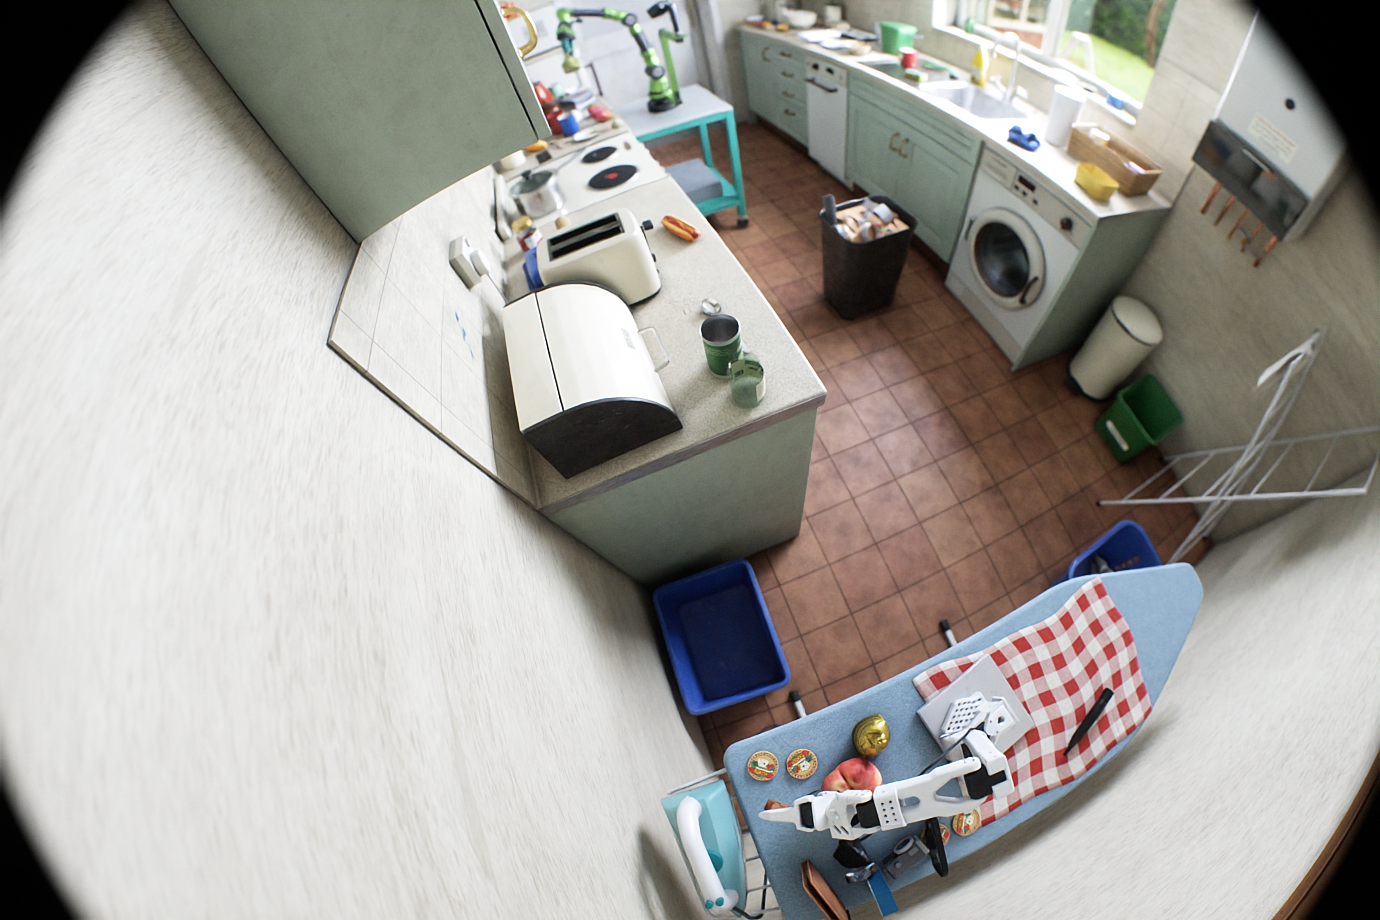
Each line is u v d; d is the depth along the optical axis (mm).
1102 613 600
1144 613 575
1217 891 152
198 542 181
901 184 1846
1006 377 1724
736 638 1542
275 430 277
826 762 624
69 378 94
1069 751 528
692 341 929
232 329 239
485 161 445
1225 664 518
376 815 231
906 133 1583
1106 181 906
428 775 305
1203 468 1190
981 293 1737
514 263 1196
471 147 420
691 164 2275
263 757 171
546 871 372
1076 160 1035
